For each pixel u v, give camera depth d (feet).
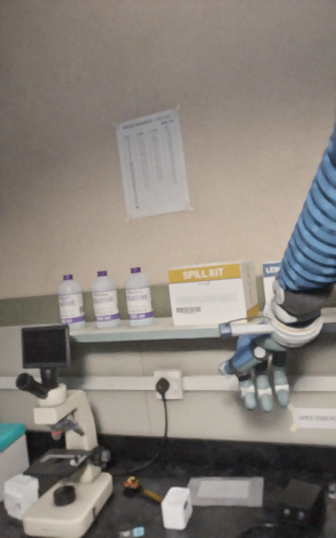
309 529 3.097
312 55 3.690
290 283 1.874
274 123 3.842
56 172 4.698
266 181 3.903
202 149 4.095
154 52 4.198
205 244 4.150
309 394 3.880
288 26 3.743
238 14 3.887
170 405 4.383
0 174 4.972
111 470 4.308
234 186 4.010
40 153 4.755
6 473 4.073
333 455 3.782
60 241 4.742
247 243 4.004
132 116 4.329
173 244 4.268
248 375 2.830
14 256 4.983
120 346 4.542
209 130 4.058
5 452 4.093
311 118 3.729
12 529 3.521
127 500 3.742
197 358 4.241
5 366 5.122
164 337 3.616
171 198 4.236
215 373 4.186
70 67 4.544
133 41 4.268
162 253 4.317
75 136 4.581
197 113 4.087
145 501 3.695
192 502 3.598
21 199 4.891
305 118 3.746
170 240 4.277
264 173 3.904
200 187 4.128
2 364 5.136
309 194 1.567
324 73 3.666
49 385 3.464
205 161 4.092
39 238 4.840
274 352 2.641
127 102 4.338
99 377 4.599
